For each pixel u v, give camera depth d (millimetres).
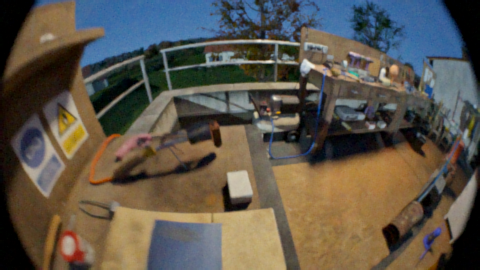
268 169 374
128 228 201
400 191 912
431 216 452
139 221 219
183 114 1867
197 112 1873
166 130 1503
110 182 322
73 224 178
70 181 266
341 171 1287
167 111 1549
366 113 1726
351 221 853
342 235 781
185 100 1768
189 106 1821
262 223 230
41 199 113
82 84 338
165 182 341
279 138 1779
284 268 161
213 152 431
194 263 170
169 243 193
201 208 289
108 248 154
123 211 229
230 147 448
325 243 767
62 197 210
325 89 1216
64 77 232
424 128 1873
